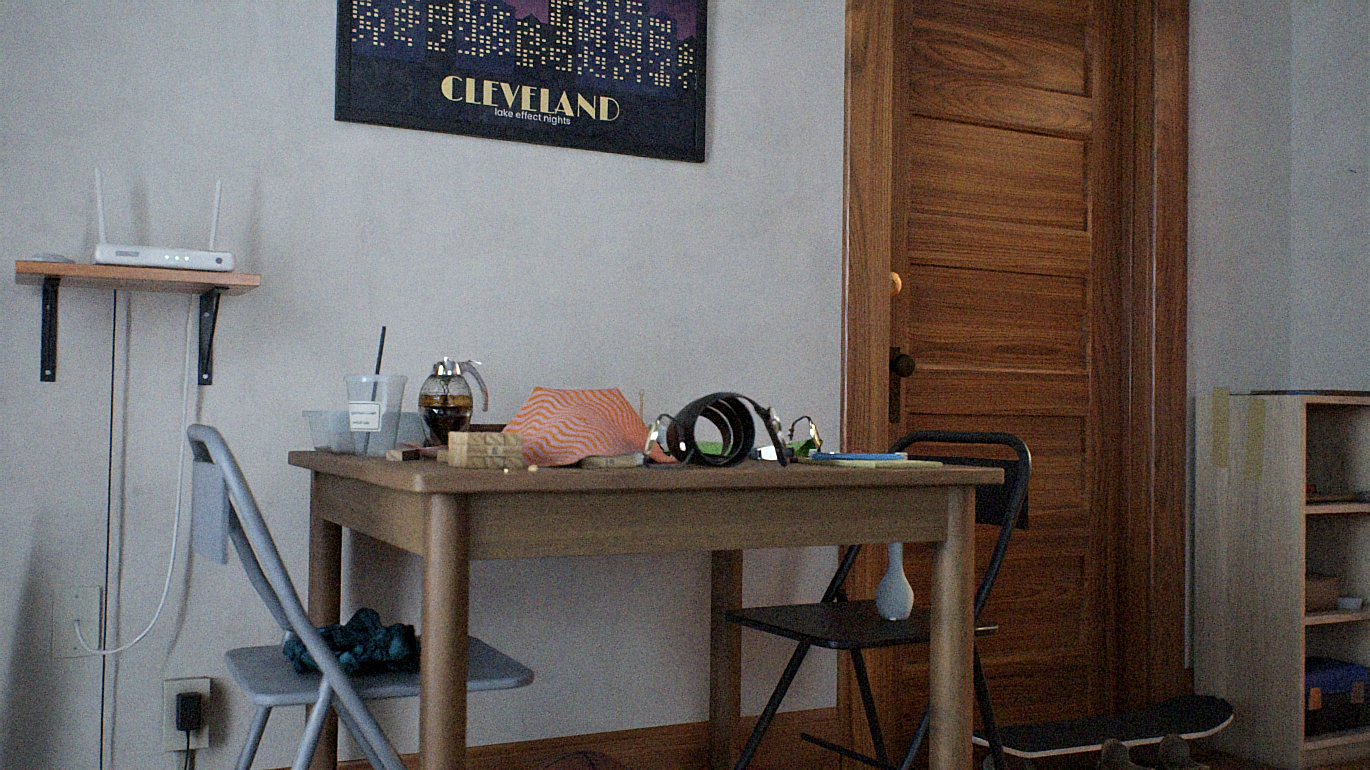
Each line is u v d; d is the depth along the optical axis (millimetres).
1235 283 3347
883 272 2802
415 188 2341
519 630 2425
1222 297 3323
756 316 2673
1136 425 3219
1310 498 3073
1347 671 3103
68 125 2078
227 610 2183
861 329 2773
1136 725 2969
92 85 2095
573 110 2471
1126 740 2808
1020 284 3129
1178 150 3228
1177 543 3211
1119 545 3245
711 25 2631
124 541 2109
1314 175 3391
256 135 2213
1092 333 3217
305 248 2249
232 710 2184
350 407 1948
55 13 2071
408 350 2332
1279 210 3429
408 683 1668
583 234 2494
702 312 2614
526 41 2427
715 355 2627
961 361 3042
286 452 2230
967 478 1857
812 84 2744
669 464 1842
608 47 2506
